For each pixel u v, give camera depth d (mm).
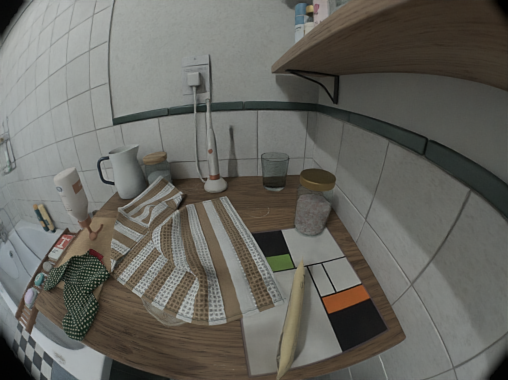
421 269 158
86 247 269
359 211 324
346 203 376
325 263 288
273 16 374
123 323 164
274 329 190
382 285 232
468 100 87
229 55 426
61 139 437
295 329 146
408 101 183
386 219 244
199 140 530
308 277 265
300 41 187
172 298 220
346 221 375
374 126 257
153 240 307
